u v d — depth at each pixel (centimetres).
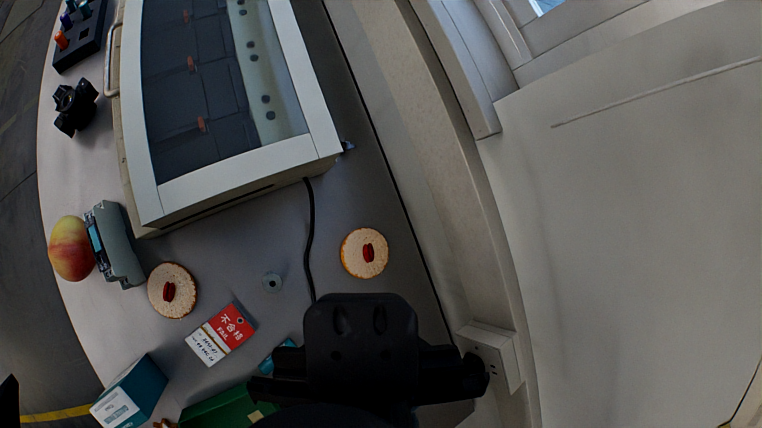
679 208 12.5
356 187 42.1
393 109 39.9
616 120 15.5
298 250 37.4
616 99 14.8
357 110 43.6
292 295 36.3
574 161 20.1
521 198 26.6
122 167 22.7
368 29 33.2
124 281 22.6
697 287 11.4
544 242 25.6
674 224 13.1
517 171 25.9
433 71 28.0
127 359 23.8
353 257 39.3
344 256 39.0
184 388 27.1
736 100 5.8
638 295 17.0
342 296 11.9
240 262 33.8
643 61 11.6
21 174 47.8
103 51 24.4
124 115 18.9
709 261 10.3
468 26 25.7
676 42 8.6
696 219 11.2
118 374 22.4
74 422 41.8
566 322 25.3
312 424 6.8
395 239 44.0
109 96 19.4
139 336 25.5
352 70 45.5
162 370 26.2
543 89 20.1
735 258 7.9
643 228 15.8
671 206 13.1
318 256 38.5
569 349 25.5
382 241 41.5
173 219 23.7
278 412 7.3
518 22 25.0
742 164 6.6
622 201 17.1
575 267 22.9
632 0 13.0
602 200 18.7
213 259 32.2
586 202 20.2
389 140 43.9
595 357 22.2
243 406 30.2
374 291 41.5
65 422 37.3
